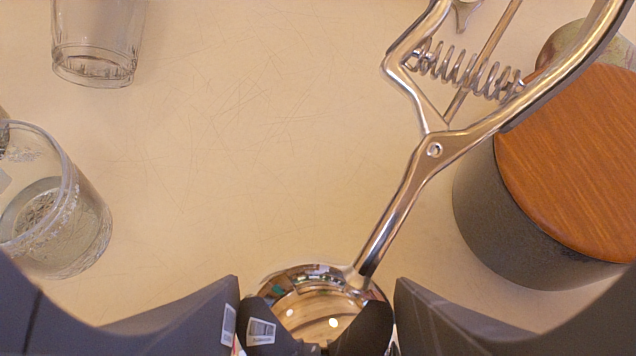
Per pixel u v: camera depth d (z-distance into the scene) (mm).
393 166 407
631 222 275
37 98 419
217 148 408
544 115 299
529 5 478
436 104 431
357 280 151
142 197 389
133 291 361
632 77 312
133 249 373
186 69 436
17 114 413
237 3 466
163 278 365
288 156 407
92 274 364
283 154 408
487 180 308
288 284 149
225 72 436
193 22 456
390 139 417
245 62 441
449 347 98
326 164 406
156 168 399
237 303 154
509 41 461
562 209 276
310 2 470
